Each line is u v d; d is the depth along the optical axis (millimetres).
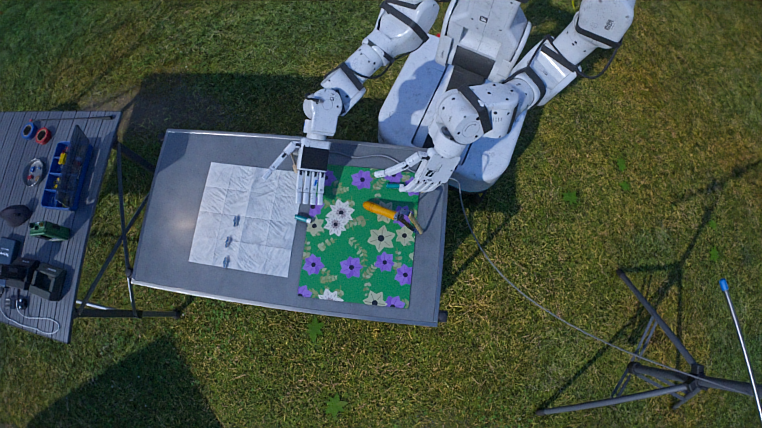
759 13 2066
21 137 978
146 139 1750
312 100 883
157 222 1036
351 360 1518
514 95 740
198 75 1837
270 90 1809
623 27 621
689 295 1573
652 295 1576
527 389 1480
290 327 1547
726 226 1657
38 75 1871
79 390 1451
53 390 1442
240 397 1473
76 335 1514
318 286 995
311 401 1475
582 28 684
